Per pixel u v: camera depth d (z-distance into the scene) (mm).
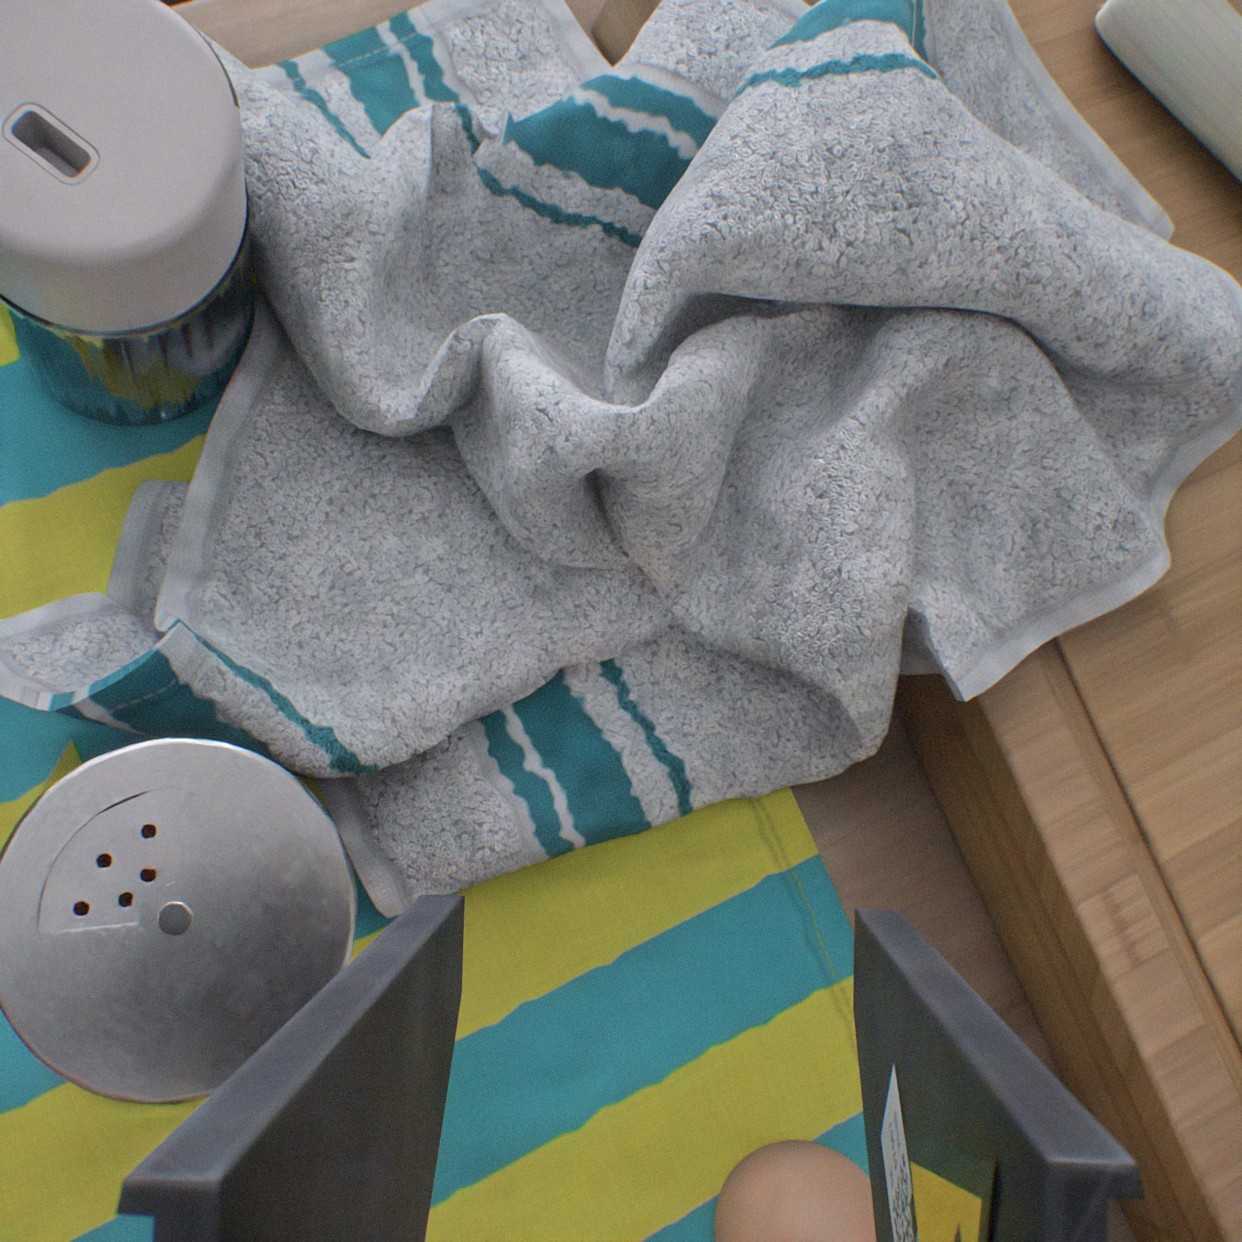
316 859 251
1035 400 336
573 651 354
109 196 255
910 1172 107
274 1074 82
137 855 244
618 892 376
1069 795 355
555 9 402
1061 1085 84
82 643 329
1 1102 332
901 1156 111
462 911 144
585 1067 367
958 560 349
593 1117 366
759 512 341
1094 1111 388
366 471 357
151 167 258
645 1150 368
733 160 314
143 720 298
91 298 269
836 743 372
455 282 365
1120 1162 71
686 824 383
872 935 131
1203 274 349
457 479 361
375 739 329
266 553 344
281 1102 77
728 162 314
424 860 349
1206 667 370
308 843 251
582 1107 366
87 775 243
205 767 248
